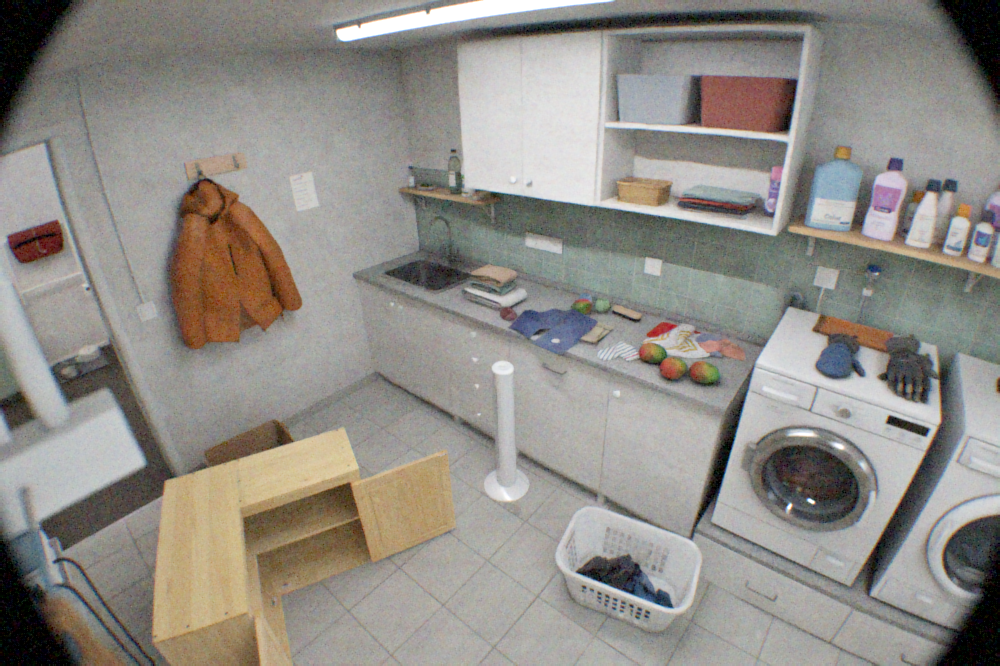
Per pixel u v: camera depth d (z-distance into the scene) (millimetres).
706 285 2294
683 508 2153
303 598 2073
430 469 2166
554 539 2356
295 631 1929
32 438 201
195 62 2134
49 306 3828
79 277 3979
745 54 1801
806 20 1604
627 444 2231
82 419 216
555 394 2420
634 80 1854
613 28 2108
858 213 1763
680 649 1830
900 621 1533
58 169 1811
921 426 1337
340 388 3434
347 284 3232
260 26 1564
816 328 1804
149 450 2967
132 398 3504
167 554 1588
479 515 2502
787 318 1925
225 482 1920
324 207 2937
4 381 3309
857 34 1527
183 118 2177
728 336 2308
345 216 3071
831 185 1611
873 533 1557
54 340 3927
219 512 1775
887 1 1044
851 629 1678
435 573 2198
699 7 1505
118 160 2008
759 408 1694
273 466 2009
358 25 1646
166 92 2079
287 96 2549
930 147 1513
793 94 1657
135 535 2345
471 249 3270
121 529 2374
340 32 1731
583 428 2382
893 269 1741
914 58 1434
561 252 2780
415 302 2920
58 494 209
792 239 1961
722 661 1769
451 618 1997
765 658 1759
